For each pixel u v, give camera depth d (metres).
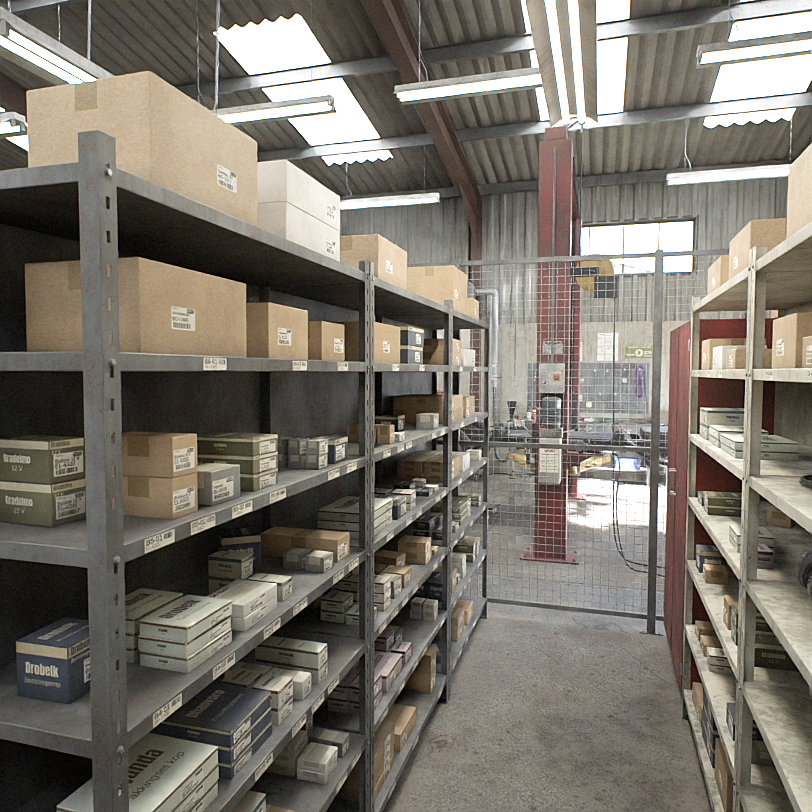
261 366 1.387
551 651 3.755
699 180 7.687
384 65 7.008
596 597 4.654
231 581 1.604
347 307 2.792
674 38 6.578
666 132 8.297
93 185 0.927
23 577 1.266
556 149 5.406
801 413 2.607
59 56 2.647
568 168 5.386
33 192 0.997
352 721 2.164
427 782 2.556
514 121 8.248
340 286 2.097
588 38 2.440
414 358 2.627
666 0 6.037
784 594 1.694
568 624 4.156
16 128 4.393
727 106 7.534
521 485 9.213
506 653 3.727
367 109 8.116
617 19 6.309
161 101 1.108
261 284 2.054
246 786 1.357
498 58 6.990
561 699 3.206
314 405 2.544
